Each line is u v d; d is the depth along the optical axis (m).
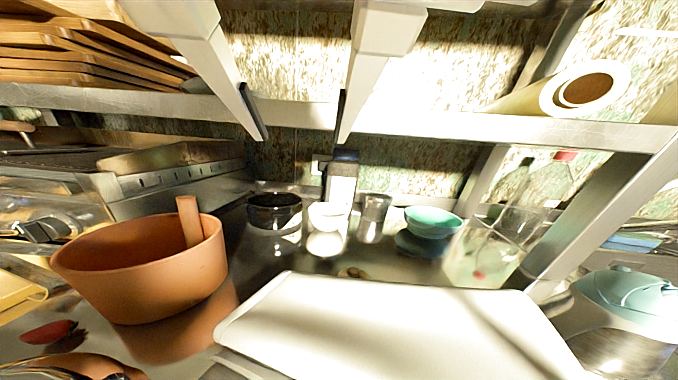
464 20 0.396
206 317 0.203
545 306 0.220
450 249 0.375
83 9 0.261
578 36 0.389
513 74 0.429
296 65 0.463
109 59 0.295
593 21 0.377
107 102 0.245
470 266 0.326
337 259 0.317
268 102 0.224
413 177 0.569
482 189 0.506
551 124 0.205
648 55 0.392
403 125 0.221
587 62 0.181
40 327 0.164
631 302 0.164
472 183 0.512
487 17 0.373
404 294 0.147
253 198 0.416
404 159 0.546
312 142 0.550
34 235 0.237
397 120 0.219
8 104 0.261
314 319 0.145
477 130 0.215
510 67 0.424
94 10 0.261
